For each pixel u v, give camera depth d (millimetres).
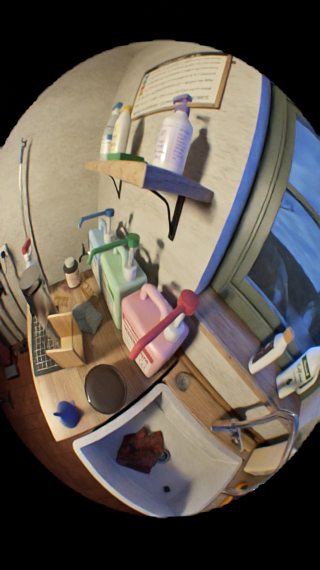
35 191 405
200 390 388
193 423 300
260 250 314
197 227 301
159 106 225
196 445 337
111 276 368
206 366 395
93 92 219
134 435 336
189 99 109
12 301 498
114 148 299
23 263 540
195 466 242
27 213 423
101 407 235
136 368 406
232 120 129
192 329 408
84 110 302
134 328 304
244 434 213
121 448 261
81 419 209
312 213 125
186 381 385
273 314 309
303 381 110
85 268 1136
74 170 576
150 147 328
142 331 286
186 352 465
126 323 344
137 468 212
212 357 364
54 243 747
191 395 370
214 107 132
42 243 649
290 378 171
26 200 369
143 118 296
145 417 429
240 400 291
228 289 420
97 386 273
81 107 266
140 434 347
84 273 612
